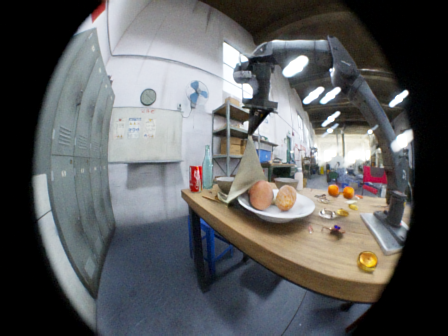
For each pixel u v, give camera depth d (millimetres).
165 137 1553
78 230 220
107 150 940
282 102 4311
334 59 83
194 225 546
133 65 983
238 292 574
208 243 751
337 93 4372
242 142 2110
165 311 343
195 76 1752
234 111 2031
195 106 1804
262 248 167
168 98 1511
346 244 93
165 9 829
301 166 6715
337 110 6430
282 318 290
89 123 426
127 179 1221
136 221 1300
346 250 82
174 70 1479
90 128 459
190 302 467
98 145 665
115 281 352
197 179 513
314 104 6569
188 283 632
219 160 2246
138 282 478
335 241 116
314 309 235
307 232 176
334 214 197
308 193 446
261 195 268
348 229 124
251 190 295
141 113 1262
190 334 231
